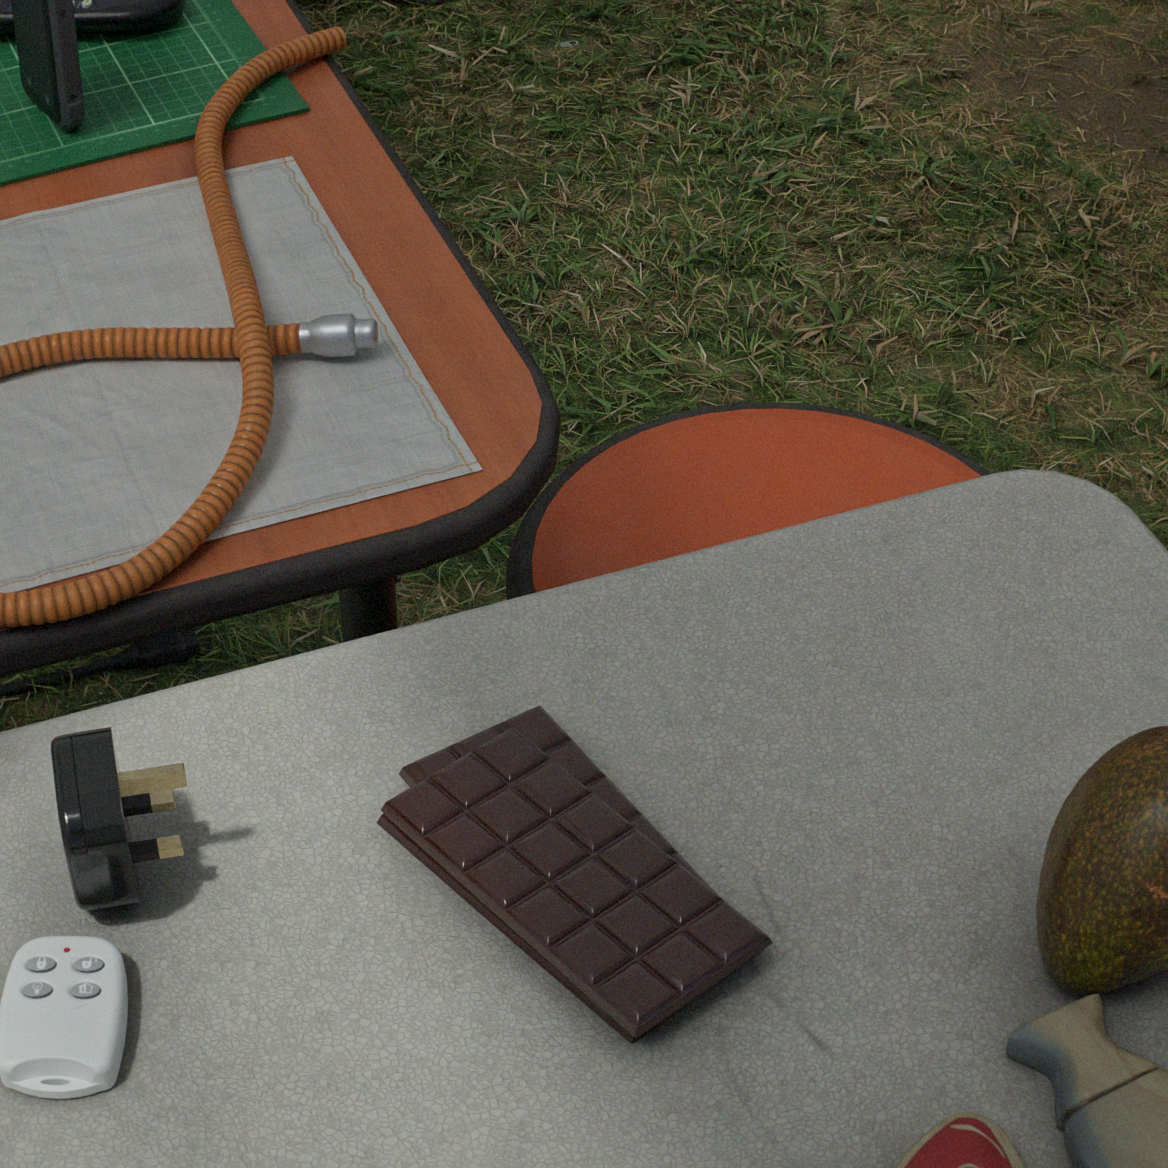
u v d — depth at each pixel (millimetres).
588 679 890
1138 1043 759
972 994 776
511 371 1037
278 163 1170
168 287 1085
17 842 821
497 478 980
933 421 2215
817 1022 767
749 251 2458
